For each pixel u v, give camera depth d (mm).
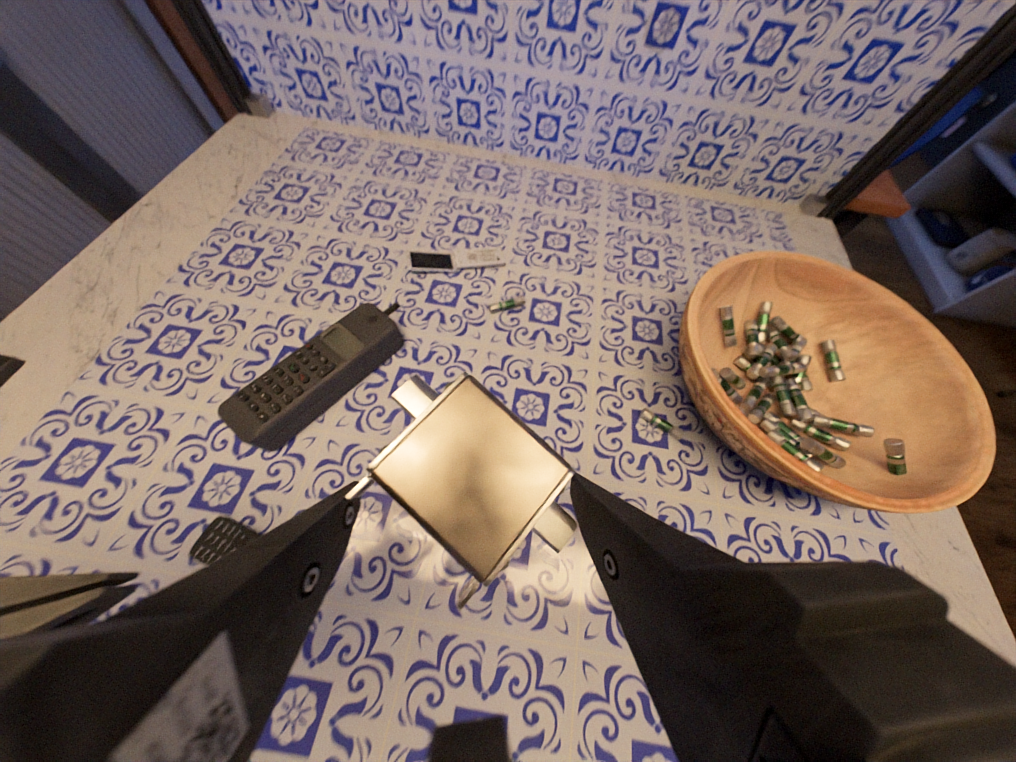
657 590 76
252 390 327
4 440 332
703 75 488
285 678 76
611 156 607
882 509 258
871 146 531
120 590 79
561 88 530
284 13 505
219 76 572
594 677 283
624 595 89
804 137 534
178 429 350
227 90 590
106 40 878
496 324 445
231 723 61
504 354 424
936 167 1647
